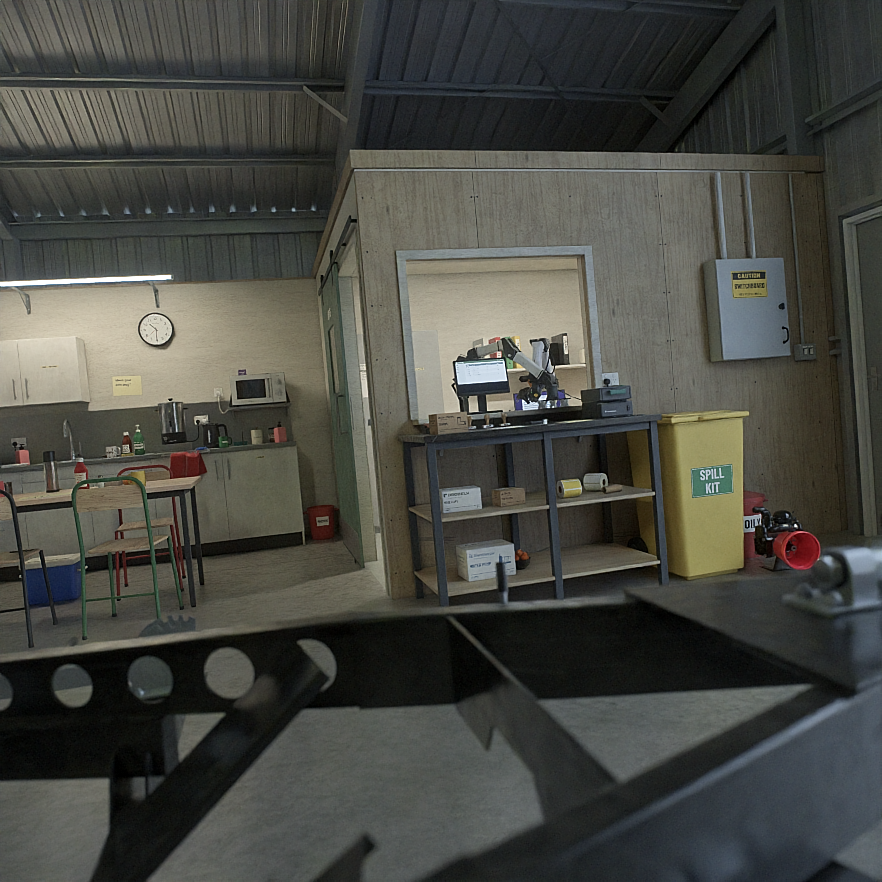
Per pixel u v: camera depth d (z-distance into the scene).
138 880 0.895
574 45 5.253
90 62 4.723
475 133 6.126
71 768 1.166
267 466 5.984
